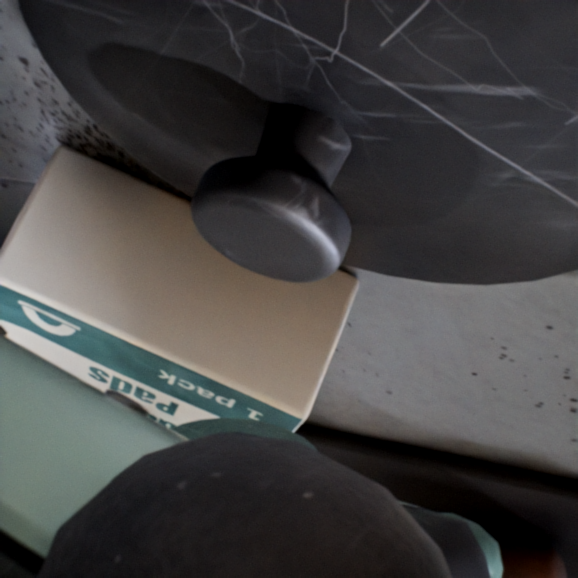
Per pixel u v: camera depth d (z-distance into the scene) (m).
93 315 0.281
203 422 0.089
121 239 0.289
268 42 0.197
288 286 0.294
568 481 0.366
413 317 0.309
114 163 0.295
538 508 0.384
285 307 0.292
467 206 0.220
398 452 0.393
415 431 0.381
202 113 0.224
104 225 0.289
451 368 0.328
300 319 0.292
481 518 0.414
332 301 0.295
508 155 0.203
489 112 0.194
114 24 0.213
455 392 0.342
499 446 0.366
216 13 0.196
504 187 0.212
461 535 0.079
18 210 0.342
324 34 0.190
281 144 0.207
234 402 0.293
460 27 0.181
